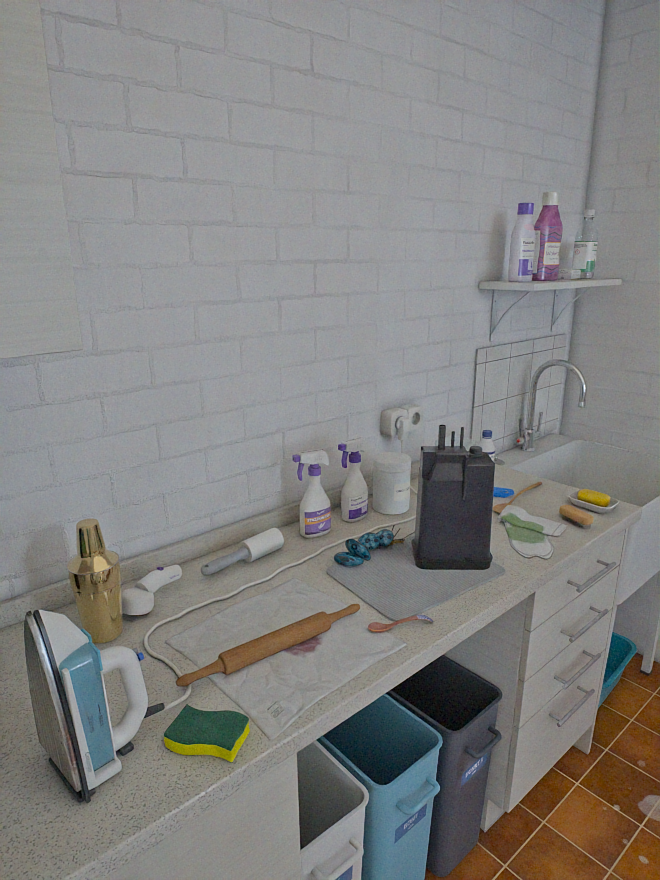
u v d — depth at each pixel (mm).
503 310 2015
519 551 1399
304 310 1454
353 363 1605
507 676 1486
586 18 1956
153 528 1314
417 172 1600
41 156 726
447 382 1899
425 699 1716
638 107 2005
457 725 1637
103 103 1048
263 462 1477
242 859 902
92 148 1054
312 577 1300
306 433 1550
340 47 1348
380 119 1474
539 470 2188
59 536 1177
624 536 1682
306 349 1486
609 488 2284
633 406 2235
